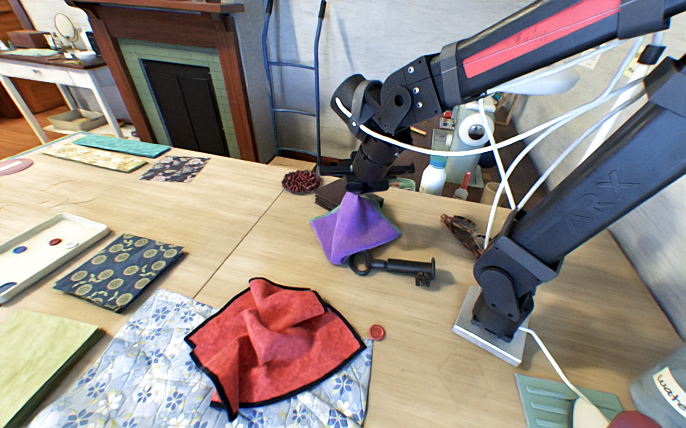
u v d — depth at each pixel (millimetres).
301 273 482
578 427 306
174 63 1802
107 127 2489
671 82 187
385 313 431
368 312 430
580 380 368
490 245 361
